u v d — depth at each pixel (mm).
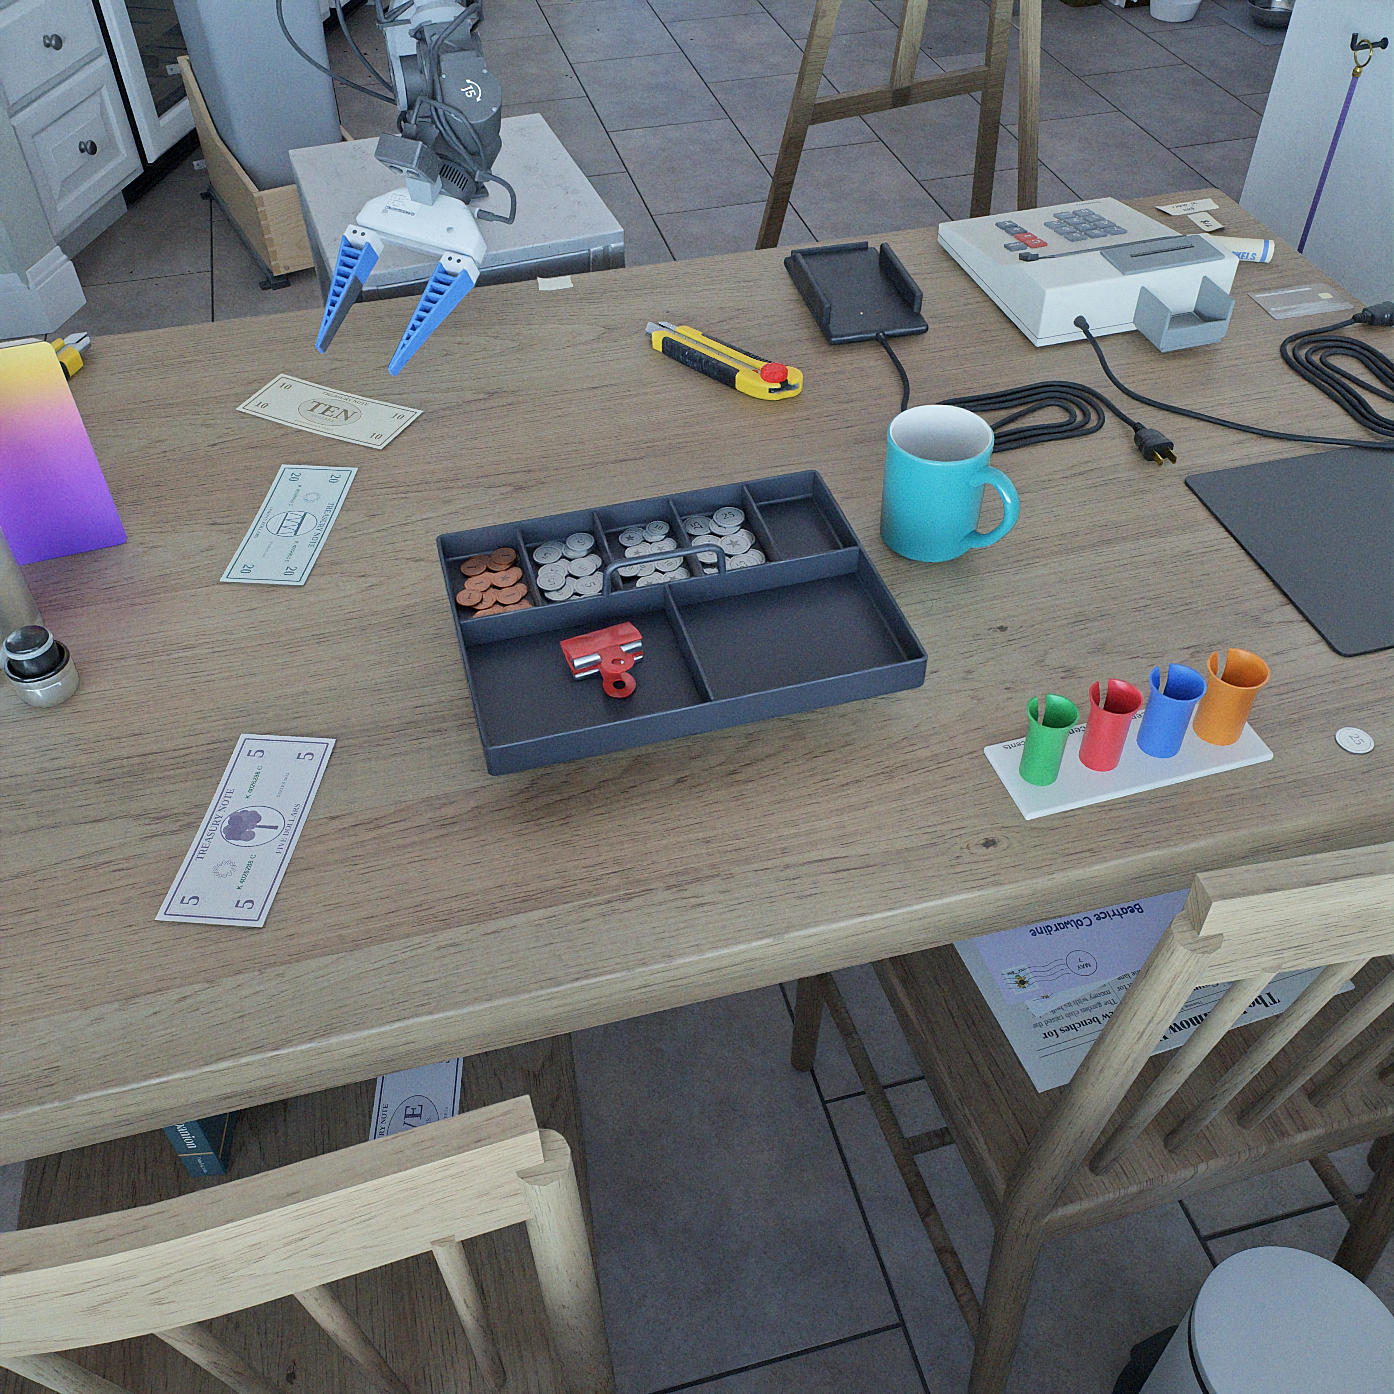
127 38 2978
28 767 910
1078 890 853
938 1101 1122
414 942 804
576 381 1251
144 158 3134
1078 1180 1002
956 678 961
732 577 958
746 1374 1339
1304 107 2101
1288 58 2117
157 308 2887
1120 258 1270
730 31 4056
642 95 3707
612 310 1345
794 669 915
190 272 3002
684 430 1191
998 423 1184
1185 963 685
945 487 1000
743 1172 1488
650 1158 1501
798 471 1145
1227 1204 1457
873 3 4221
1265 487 1115
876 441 1175
